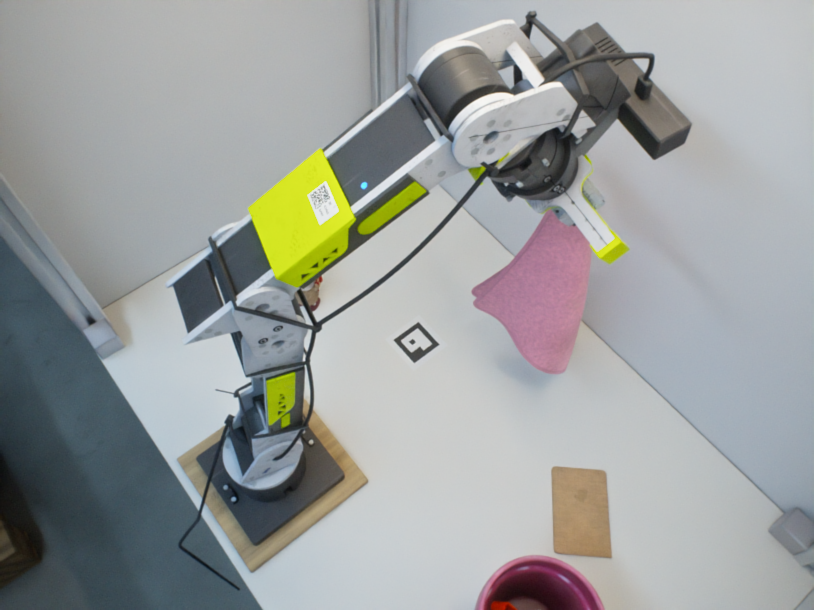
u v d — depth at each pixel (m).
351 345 1.028
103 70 0.774
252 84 0.932
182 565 1.731
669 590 0.864
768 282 0.718
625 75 0.544
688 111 0.679
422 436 0.959
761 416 0.844
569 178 0.565
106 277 1.010
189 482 0.923
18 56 0.701
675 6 0.626
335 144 0.501
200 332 0.522
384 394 0.989
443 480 0.929
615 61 0.550
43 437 1.890
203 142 0.948
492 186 1.048
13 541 1.638
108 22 0.738
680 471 0.940
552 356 0.894
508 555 0.882
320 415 0.972
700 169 0.707
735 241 0.723
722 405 0.894
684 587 0.866
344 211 0.480
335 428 0.963
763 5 0.561
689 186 0.732
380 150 0.482
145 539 1.761
